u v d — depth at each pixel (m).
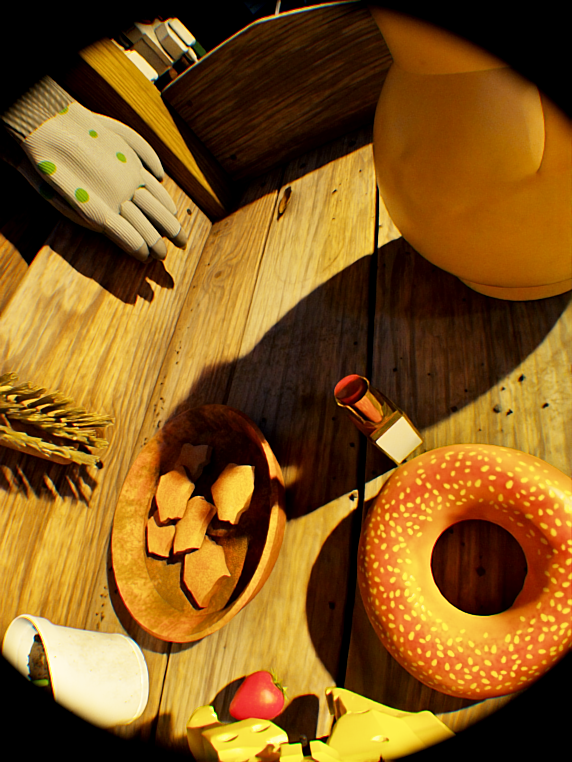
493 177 0.109
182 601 0.212
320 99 0.336
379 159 0.149
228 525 0.219
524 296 0.177
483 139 0.103
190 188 0.409
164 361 0.364
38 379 0.256
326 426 0.220
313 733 0.144
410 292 0.229
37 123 0.212
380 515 0.146
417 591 0.128
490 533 0.147
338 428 0.215
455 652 0.109
